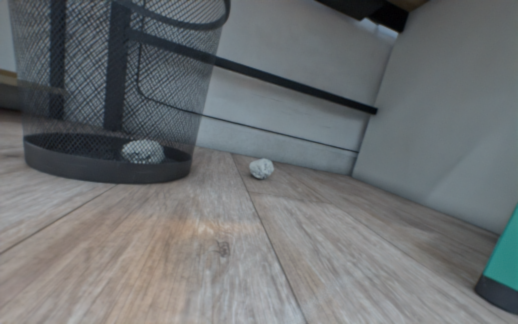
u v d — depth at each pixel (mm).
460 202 524
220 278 131
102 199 198
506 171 453
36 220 145
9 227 133
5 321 81
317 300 131
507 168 452
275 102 823
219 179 370
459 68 580
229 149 813
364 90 900
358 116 925
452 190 546
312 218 279
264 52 767
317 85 846
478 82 531
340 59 841
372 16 751
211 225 196
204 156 580
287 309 119
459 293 178
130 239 149
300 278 149
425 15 714
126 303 100
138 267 124
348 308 130
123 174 242
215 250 159
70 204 176
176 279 122
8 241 121
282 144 859
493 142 482
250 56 759
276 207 290
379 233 282
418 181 638
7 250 116
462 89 564
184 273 128
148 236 157
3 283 96
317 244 207
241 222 218
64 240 133
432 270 209
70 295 98
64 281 104
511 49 479
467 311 155
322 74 839
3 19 584
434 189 589
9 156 251
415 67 717
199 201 248
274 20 748
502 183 456
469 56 561
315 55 814
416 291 166
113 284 109
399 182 700
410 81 727
